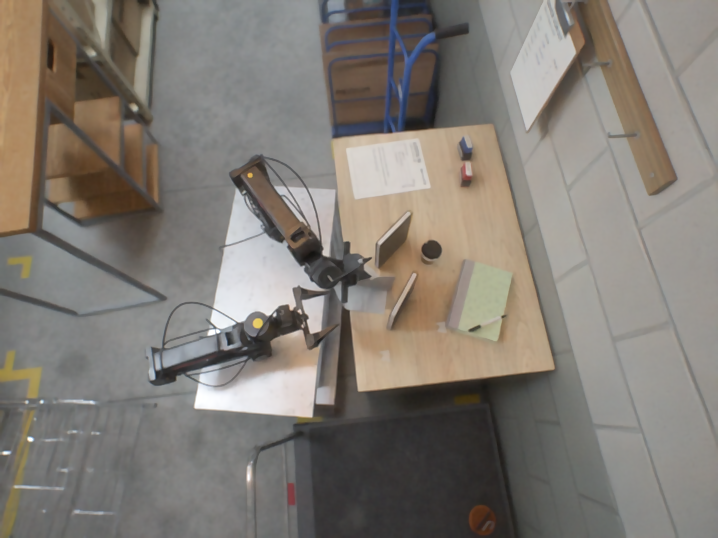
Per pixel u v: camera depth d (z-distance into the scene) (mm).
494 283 1334
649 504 931
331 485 1814
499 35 1458
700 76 687
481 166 1516
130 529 1946
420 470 1828
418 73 2269
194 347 1054
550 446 1400
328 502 1793
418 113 2588
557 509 1401
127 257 2386
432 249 1301
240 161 2582
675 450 832
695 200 718
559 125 1125
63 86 1702
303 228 994
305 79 2783
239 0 3025
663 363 834
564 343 1227
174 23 2961
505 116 1481
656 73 775
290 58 2844
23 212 1386
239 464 2026
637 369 914
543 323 1327
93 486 2007
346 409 2102
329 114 2510
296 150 2602
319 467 1837
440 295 1361
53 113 1639
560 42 982
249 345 1059
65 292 2323
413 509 1779
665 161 758
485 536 1744
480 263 1357
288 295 1366
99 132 2098
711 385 729
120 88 2494
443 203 1469
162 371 1041
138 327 2253
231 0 3026
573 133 1062
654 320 845
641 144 804
